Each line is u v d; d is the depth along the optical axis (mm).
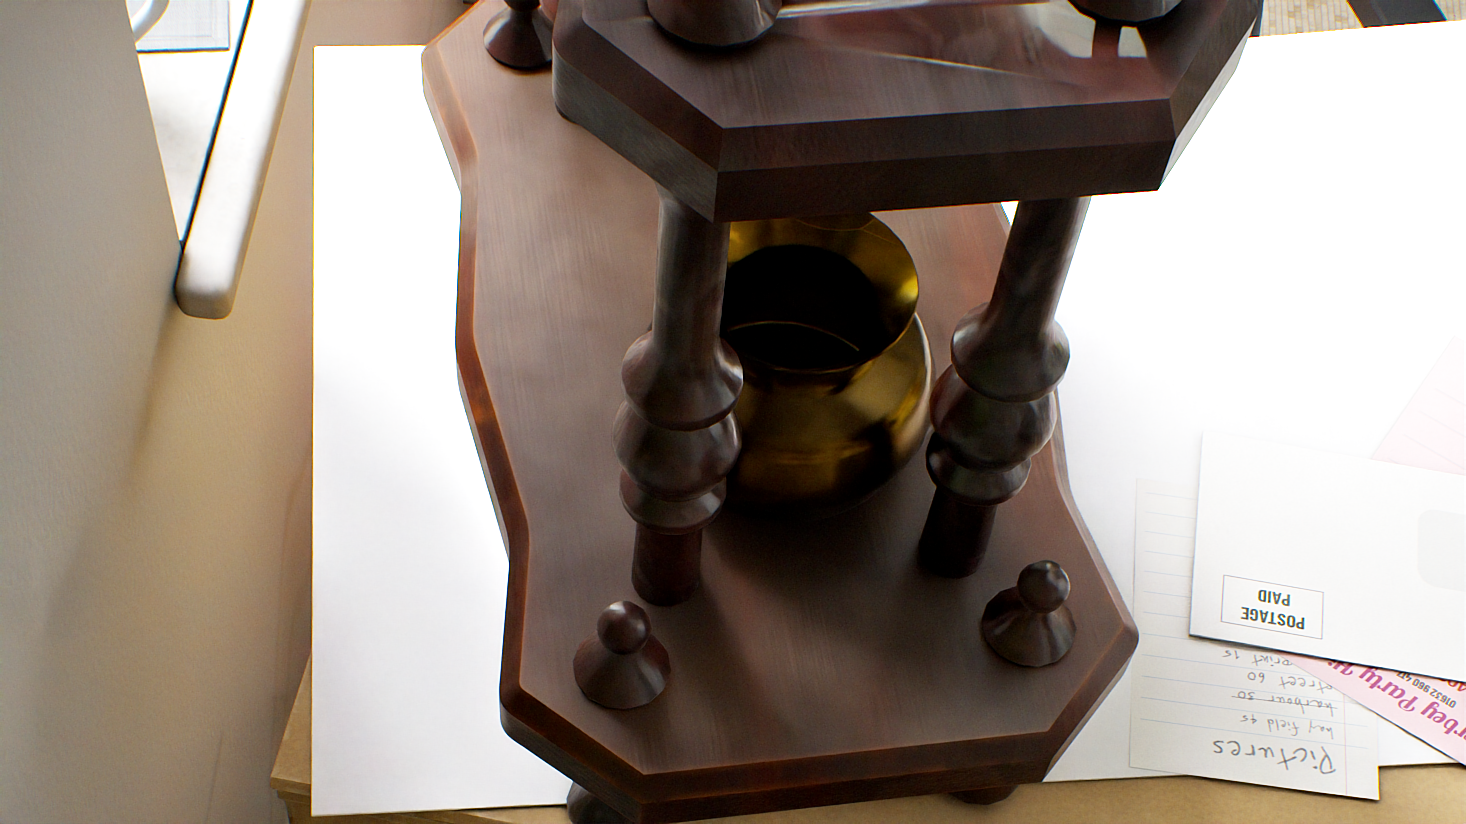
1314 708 921
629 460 707
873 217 772
